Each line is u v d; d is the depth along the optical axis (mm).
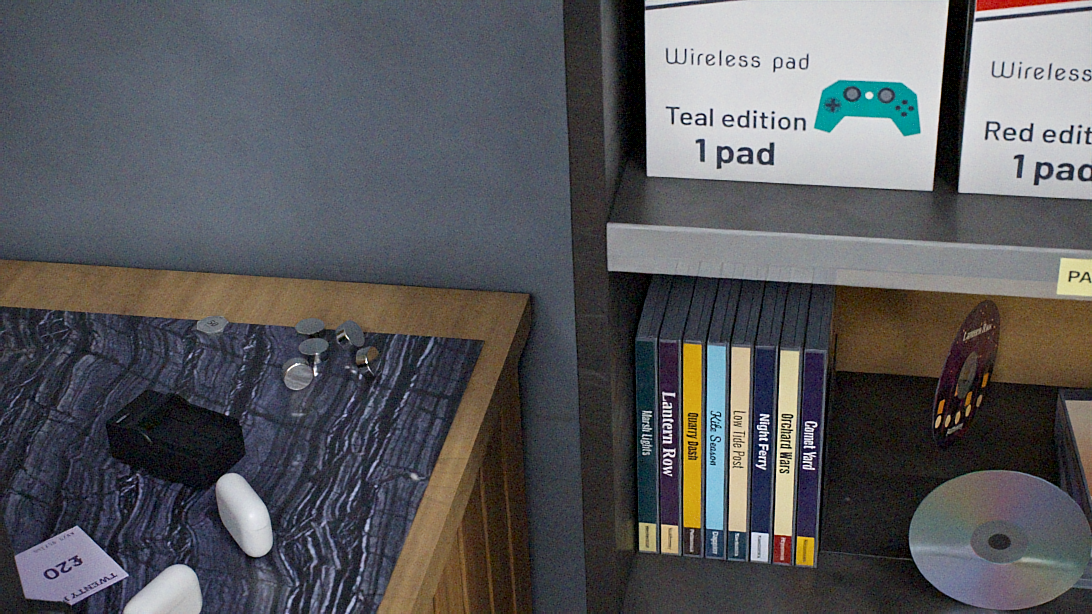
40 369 1437
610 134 1063
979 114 1060
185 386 1408
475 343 1443
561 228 1490
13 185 1570
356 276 1555
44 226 1588
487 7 1394
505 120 1445
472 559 1412
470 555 1404
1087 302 1423
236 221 1547
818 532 1281
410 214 1510
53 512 1281
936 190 1094
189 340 1464
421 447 1329
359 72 1446
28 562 1233
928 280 1439
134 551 1241
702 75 1079
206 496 1290
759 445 1241
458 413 1366
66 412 1385
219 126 1498
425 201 1501
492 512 1475
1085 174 1068
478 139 1459
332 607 1184
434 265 1534
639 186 1113
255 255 1563
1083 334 1439
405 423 1355
